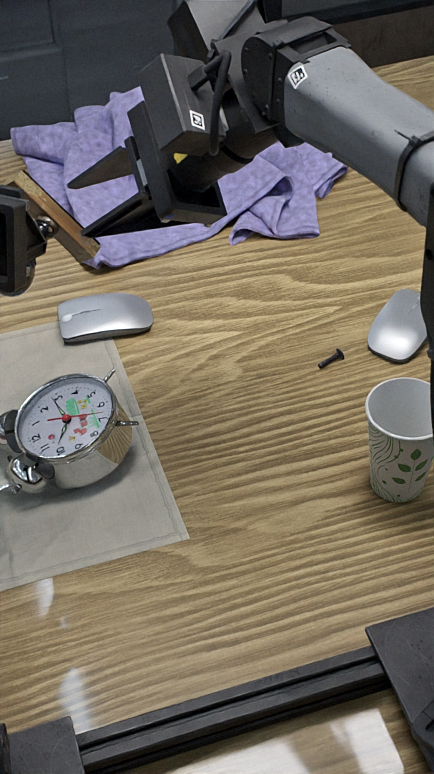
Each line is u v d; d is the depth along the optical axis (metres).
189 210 1.009
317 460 1.227
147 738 0.988
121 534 1.166
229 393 1.293
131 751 0.981
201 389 1.298
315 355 1.331
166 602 1.113
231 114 0.964
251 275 1.423
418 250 1.450
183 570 1.137
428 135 0.781
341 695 1.032
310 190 1.502
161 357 1.332
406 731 1.023
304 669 1.029
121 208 1.028
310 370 1.315
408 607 1.106
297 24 0.897
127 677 1.061
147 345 1.345
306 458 1.229
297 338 1.350
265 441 1.246
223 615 1.103
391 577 1.129
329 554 1.147
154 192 1.005
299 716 1.033
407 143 0.786
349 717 1.032
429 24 3.185
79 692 1.051
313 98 0.845
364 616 1.100
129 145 1.026
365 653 1.039
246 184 1.482
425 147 0.777
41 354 1.336
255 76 0.912
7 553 1.152
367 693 1.042
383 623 1.052
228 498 1.195
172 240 1.461
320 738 1.019
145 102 0.924
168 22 0.978
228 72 0.929
